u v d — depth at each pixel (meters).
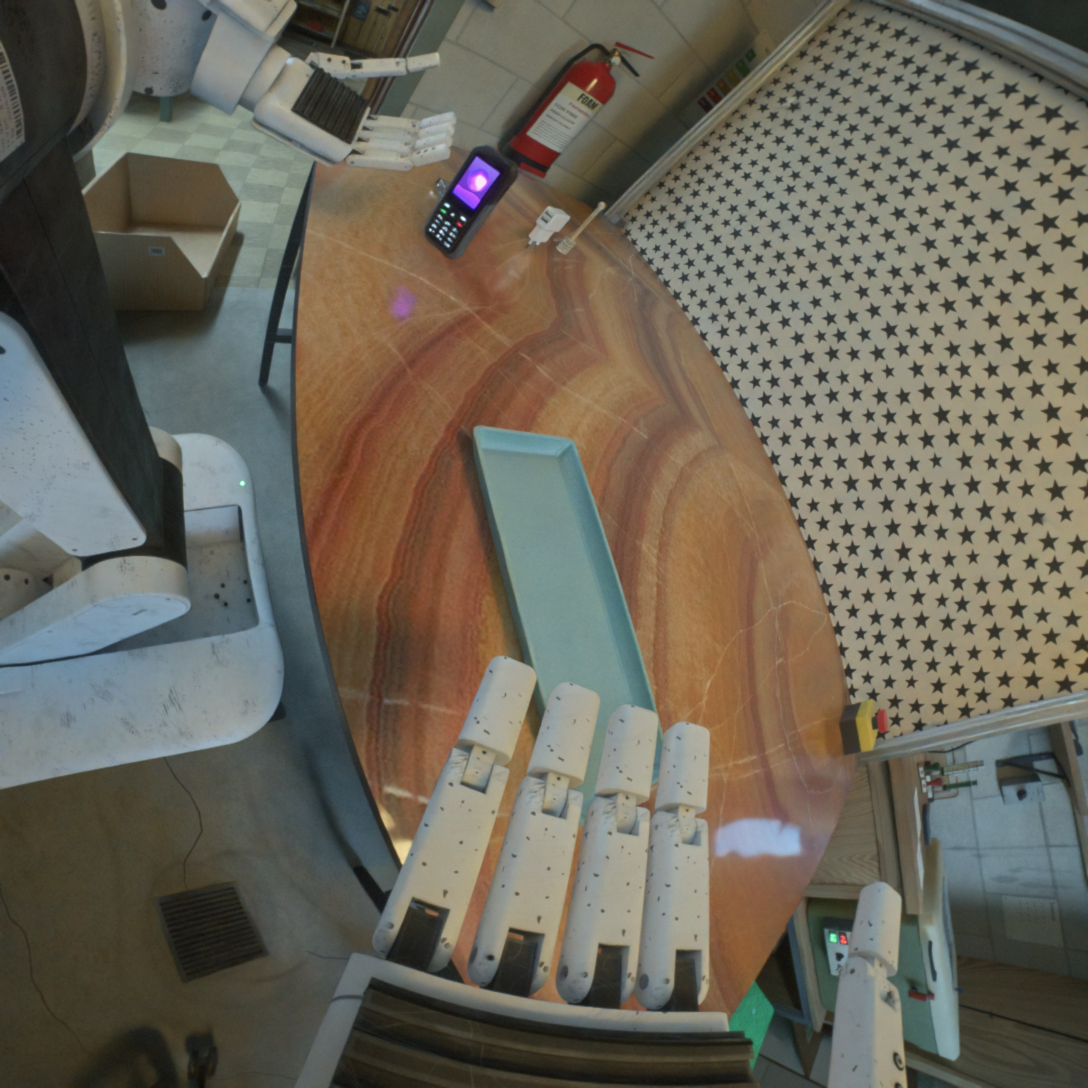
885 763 0.585
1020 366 0.303
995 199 0.265
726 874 0.259
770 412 0.691
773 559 0.529
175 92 0.120
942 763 0.732
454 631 0.233
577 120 0.736
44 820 0.332
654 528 0.381
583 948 0.054
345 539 0.217
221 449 0.572
